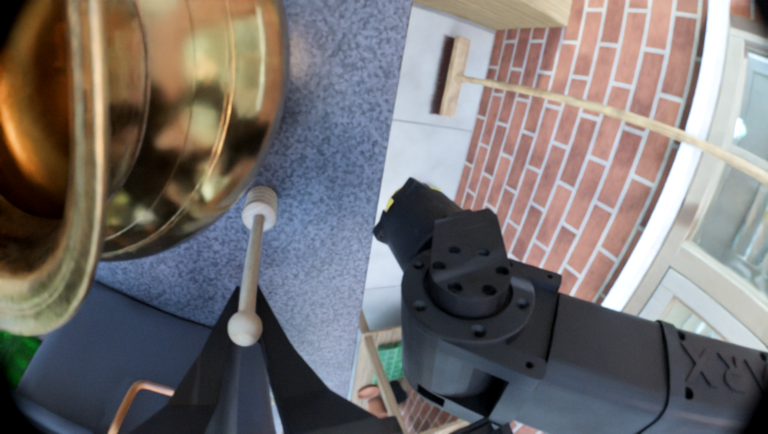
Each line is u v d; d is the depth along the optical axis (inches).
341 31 5.70
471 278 4.24
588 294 28.08
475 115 48.12
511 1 26.50
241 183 3.54
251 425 6.03
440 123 46.57
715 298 14.85
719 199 19.77
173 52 2.02
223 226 6.83
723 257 18.99
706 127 15.28
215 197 3.24
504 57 40.42
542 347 3.66
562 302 4.24
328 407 2.70
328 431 2.27
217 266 7.27
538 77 34.55
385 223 7.90
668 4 16.29
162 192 2.62
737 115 13.40
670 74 18.19
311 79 5.99
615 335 3.48
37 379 2.57
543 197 34.96
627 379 2.81
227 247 7.13
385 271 58.00
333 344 10.39
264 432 6.06
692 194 17.72
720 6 10.43
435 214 6.64
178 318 7.37
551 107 33.00
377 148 7.32
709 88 13.80
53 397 2.65
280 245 7.66
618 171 24.94
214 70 2.39
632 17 20.58
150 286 6.76
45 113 3.08
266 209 6.00
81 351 4.09
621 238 24.64
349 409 2.66
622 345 3.30
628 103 23.12
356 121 6.80
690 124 16.09
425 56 40.37
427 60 40.77
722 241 19.28
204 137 2.64
